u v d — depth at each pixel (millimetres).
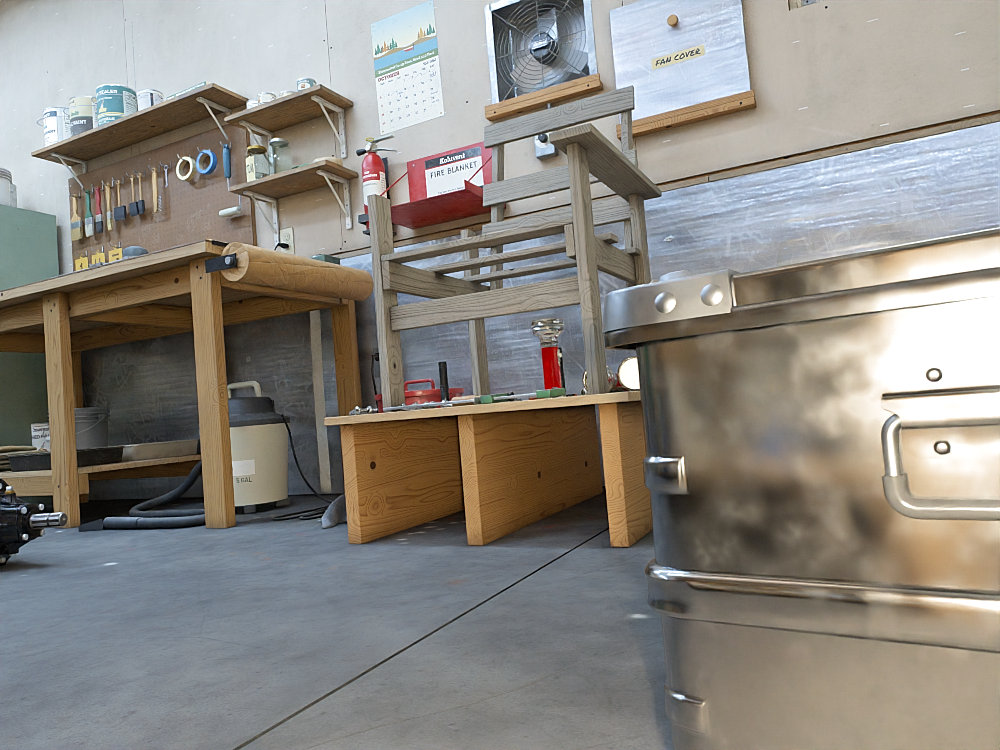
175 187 3324
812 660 373
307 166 2745
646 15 2341
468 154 2656
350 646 926
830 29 2118
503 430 1681
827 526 369
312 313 2947
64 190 3730
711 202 2238
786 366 380
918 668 346
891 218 2018
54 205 3766
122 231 3487
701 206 2251
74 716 766
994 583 328
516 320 2534
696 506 409
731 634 398
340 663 864
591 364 1526
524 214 2571
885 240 2024
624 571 1208
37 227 3615
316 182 2902
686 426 412
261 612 1135
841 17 2105
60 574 1614
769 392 385
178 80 3354
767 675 387
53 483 2528
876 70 2064
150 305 2884
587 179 1583
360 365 2837
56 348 2526
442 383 1976
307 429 2954
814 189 2107
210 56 3262
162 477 3340
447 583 1226
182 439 3282
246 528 2117
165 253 2222
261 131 3040
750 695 392
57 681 884
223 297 2897
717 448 401
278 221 3066
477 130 2644
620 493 1406
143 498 3397
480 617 1008
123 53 3530
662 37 2317
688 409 411
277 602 1191
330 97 2802
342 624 1030
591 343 1526
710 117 2258
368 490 1726
